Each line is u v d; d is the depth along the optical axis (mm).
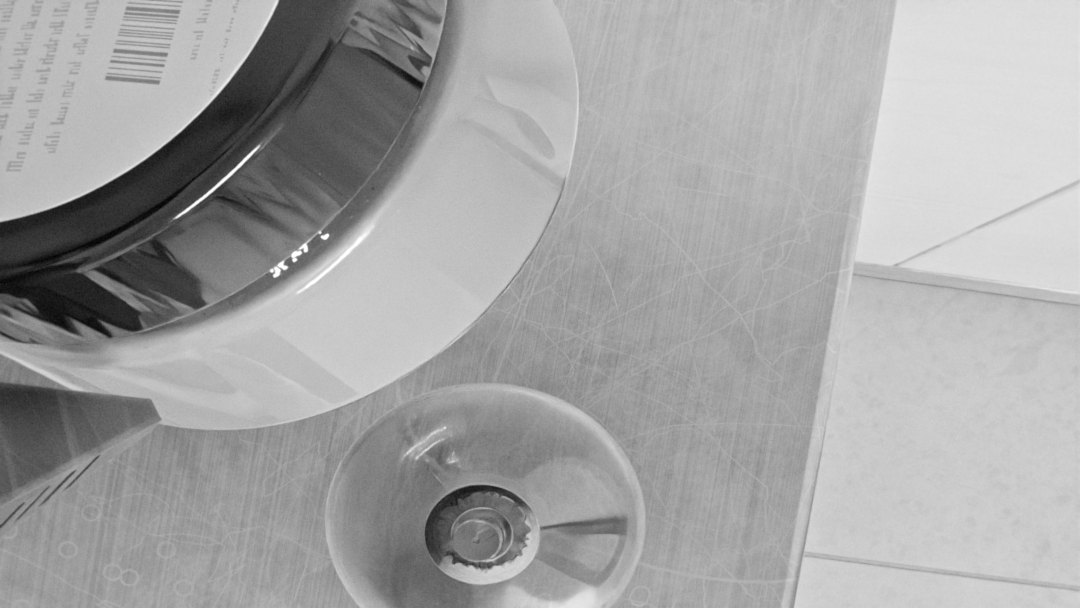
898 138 867
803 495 554
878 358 1456
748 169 558
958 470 1453
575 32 560
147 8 289
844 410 1455
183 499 554
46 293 285
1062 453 1453
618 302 556
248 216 283
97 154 283
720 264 557
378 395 555
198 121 279
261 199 282
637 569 553
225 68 281
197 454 554
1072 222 1049
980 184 964
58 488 291
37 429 284
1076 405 1455
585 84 559
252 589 552
